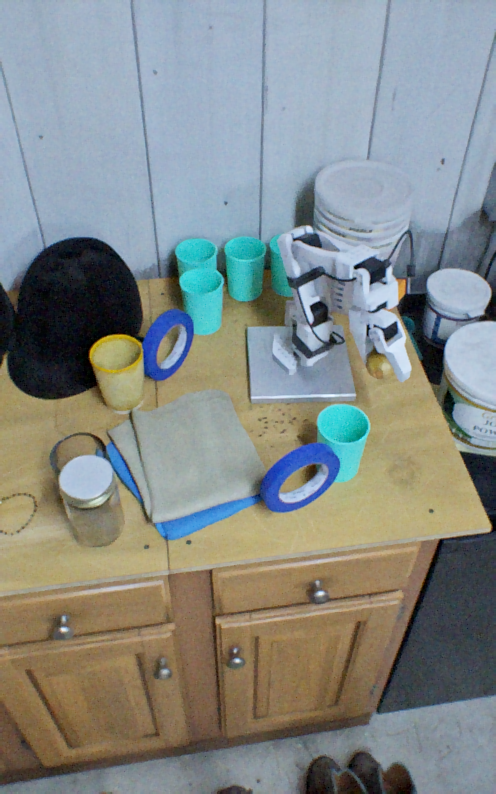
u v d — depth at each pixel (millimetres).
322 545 998
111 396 1116
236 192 1292
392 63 1168
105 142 1186
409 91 1207
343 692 1444
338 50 1138
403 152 1289
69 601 996
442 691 1611
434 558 1156
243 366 1237
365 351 1046
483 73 1205
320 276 1098
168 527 993
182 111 1168
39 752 1395
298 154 1259
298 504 1029
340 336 1254
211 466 1053
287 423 1150
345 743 1653
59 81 1103
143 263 1372
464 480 1082
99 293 1153
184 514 998
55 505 1031
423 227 1418
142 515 1024
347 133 1245
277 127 1216
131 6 1050
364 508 1042
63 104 1129
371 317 992
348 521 1026
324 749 1643
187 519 1002
